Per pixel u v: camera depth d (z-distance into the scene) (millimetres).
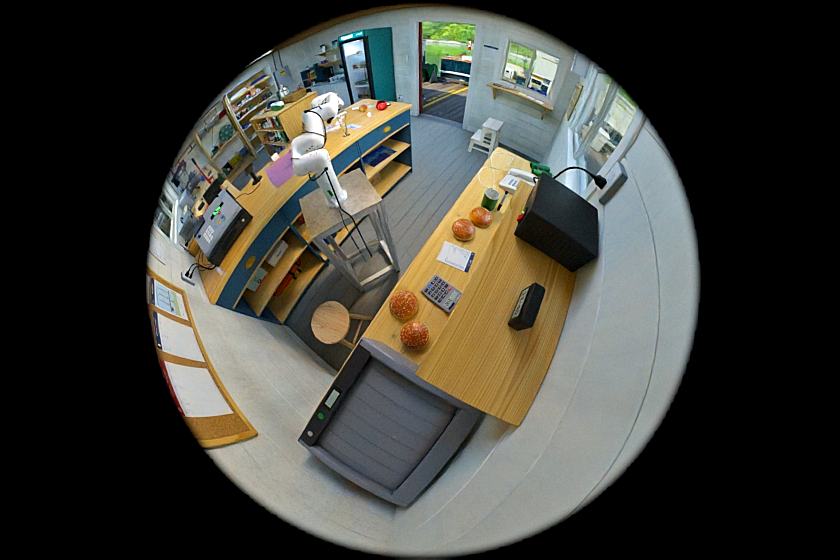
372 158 1759
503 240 423
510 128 2286
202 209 1078
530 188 490
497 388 316
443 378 325
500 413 299
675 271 98
